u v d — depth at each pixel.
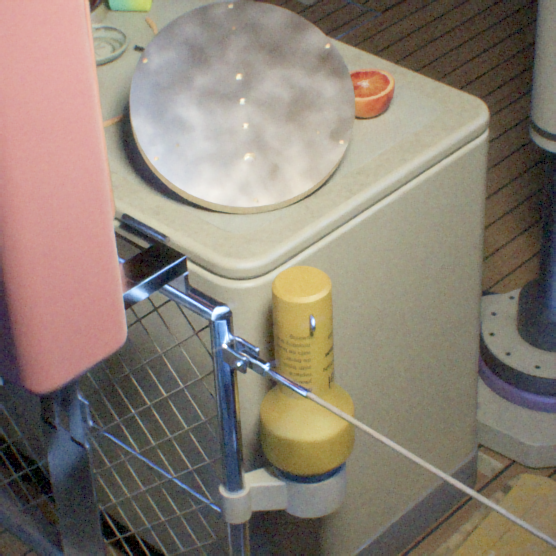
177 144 1.725
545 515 2.189
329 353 1.644
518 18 3.366
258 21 1.774
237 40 1.765
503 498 2.218
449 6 3.424
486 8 3.409
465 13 3.395
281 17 1.778
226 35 1.766
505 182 2.869
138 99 1.735
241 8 1.778
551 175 2.160
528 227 2.753
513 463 2.285
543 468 2.275
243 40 1.766
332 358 1.657
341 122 1.744
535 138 2.117
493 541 2.150
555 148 2.095
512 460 2.290
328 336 1.629
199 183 1.710
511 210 2.797
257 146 1.728
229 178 1.714
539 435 2.255
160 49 1.755
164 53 1.754
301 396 1.662
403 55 3.262
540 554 2.129
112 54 1.982
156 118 1.729
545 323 2.273
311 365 1.636
